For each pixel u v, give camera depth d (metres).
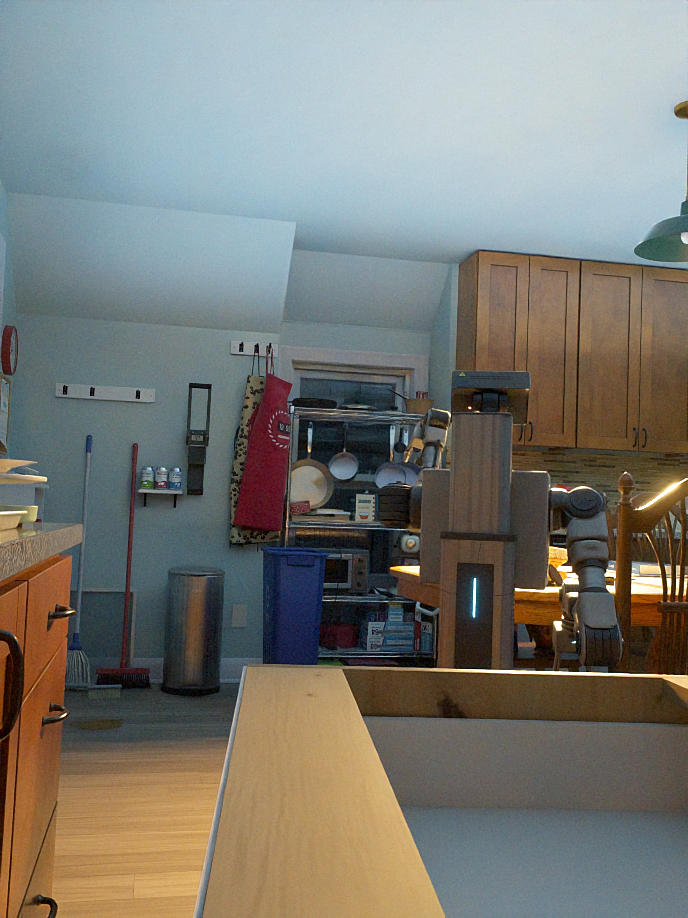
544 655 3.342
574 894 0.585
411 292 5.451
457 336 5.282
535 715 0.774
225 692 4.697
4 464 1.454
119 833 2.645
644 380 5.172
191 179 4.128
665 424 5.195
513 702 0.773
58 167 4.050
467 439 2.012
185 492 4.984
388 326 5.602
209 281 4.852
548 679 0.776
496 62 2.975
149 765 3.338
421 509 2.137
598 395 5.119
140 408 4.956
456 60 2.971
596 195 4.145
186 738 3.741
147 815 2.803
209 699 4.513
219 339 5.061
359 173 3.976
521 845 0.667
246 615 5.014
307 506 5.067
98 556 4.875
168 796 2.991
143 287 4.830
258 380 5.015
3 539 0.893
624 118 3.353
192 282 4.844
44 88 3.288
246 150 3.771
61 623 1.550
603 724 0.765
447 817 0.722
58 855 2.467
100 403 4.914
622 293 5.178
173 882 2.315
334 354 5.523
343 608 5.477
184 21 2.799
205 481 5.008
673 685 0.762
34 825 1.313
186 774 3.241
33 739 1.243
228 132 3.599
